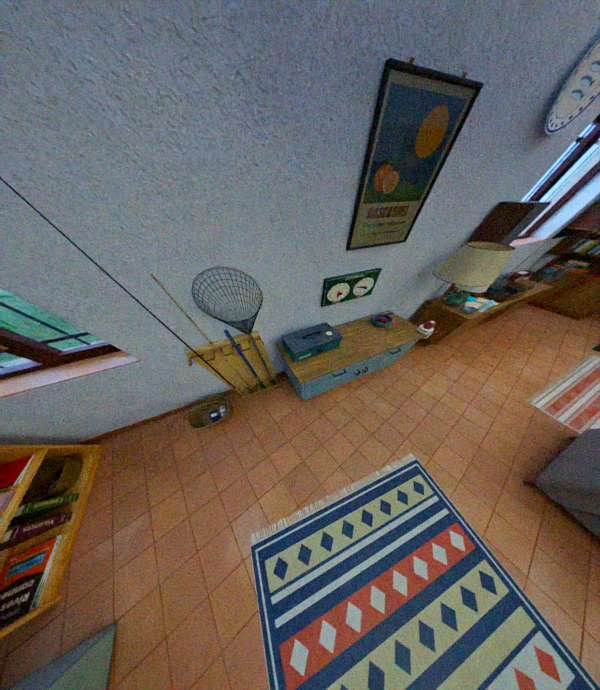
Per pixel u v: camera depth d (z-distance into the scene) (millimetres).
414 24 434
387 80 478
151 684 730
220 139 456
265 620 834
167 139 424
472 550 984
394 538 1022
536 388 1763
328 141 544
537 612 839
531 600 865
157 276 655
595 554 969
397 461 1311
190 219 561
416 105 553
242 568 951
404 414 1581
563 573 923
